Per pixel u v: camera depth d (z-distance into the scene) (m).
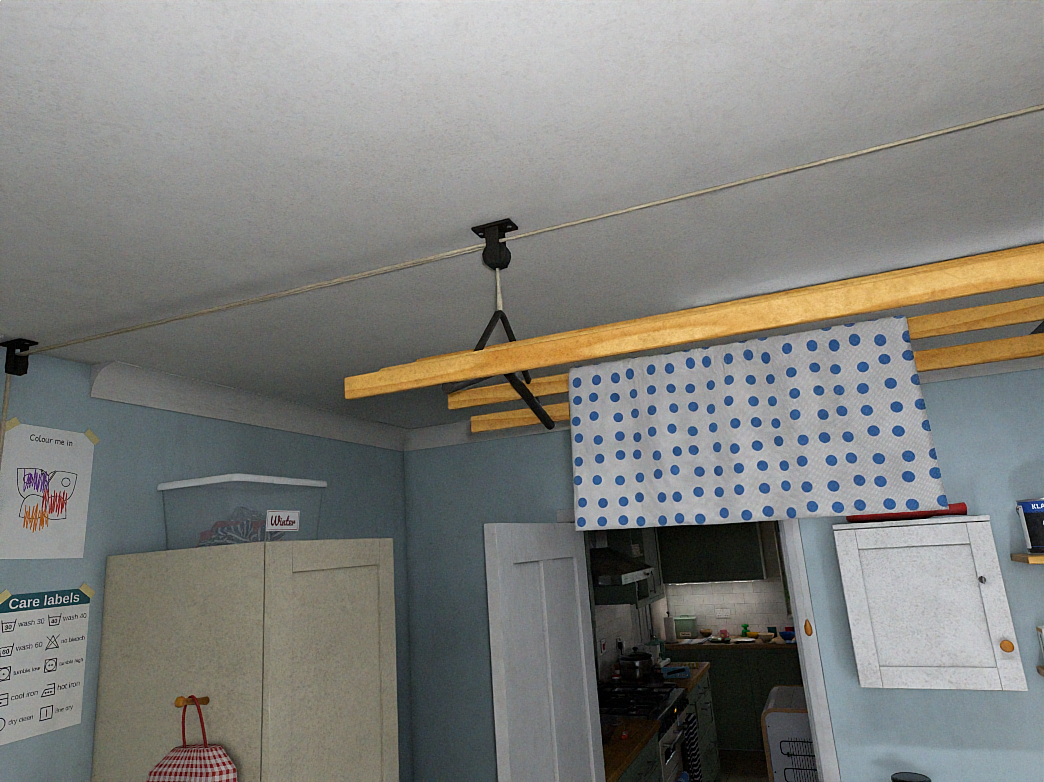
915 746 2.267
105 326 1.563
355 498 2.778
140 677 1.690
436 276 1.409
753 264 1.468
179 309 1.492
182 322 1.570
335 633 1.789
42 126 0.870
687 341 0.845
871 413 1.038
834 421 1.046
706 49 0.812
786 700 3.486
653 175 1.080
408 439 3.133
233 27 0.731
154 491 1.953
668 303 1.672
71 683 1.680
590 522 1.155
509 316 1.683
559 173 1.054
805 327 1.955
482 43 0.775
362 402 2.492
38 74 0.783
